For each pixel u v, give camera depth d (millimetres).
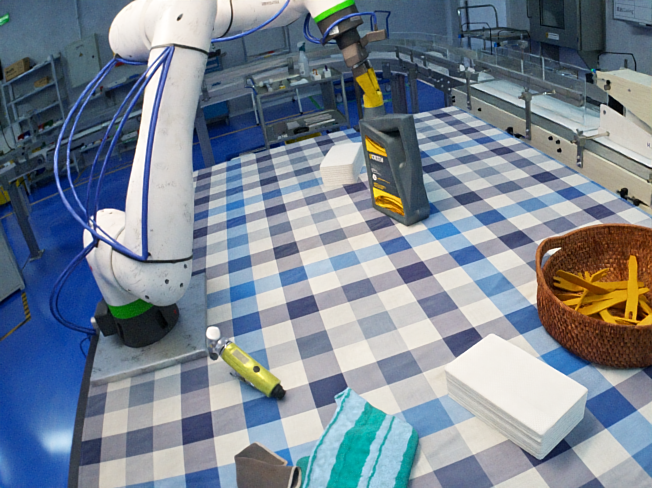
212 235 1187
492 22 6508
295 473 569
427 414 670
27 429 1438
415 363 764
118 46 669
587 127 1728
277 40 5724
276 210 1282
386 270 999
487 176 1363
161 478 544
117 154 5237
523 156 1474
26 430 1431
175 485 537
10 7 3522
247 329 852
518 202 1216
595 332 677
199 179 1560
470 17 6328
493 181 1332
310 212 1254
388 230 1141
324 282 975
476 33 5092
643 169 1388
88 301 2394
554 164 1407
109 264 647
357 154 1439
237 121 5585
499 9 6466
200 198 1411
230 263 1060
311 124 3244
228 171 1592
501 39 4531
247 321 873
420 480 570
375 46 3307
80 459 540
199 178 1569
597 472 555
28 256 2985
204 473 564
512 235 1082
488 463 588
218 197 1401
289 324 862
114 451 571
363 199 1295
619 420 625
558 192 1249
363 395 707
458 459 598
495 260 1003
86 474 517
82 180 4548
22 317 2223
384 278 975
